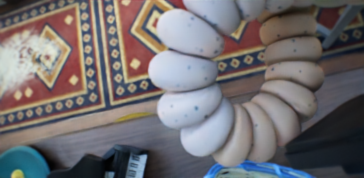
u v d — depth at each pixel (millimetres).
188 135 81
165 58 75
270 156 84
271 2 74
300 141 75
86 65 1378
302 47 87
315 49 88
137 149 354
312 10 1202
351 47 1140
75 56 1400
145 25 1351
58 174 316
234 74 1221
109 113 1311
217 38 73
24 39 1490
